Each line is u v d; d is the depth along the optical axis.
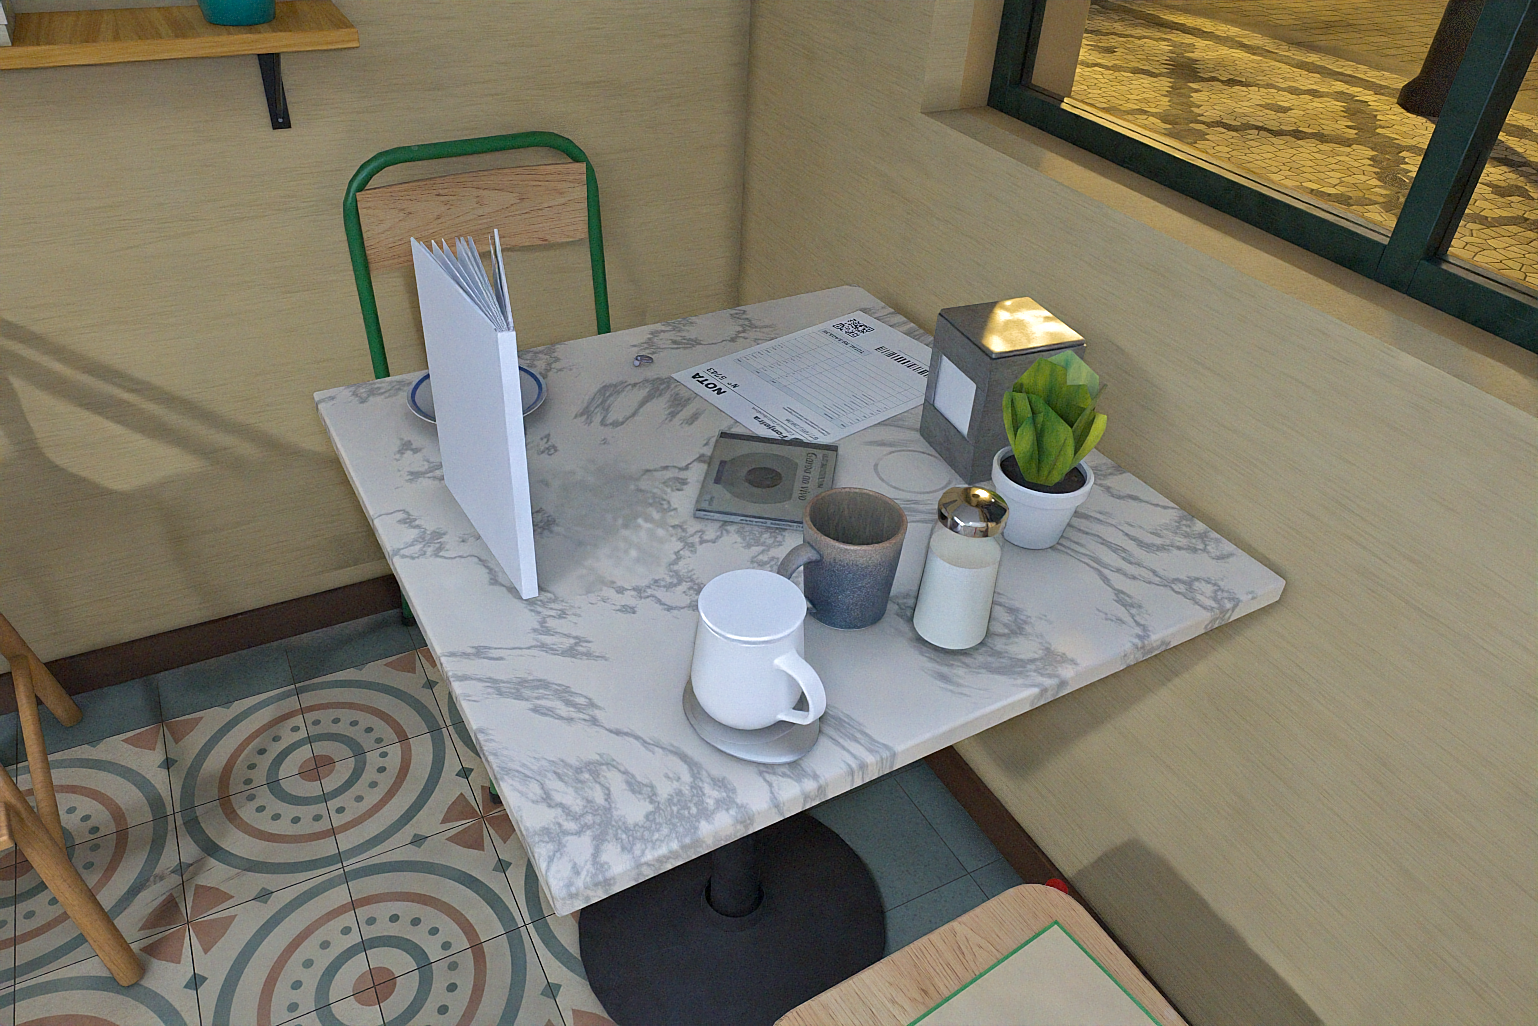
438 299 0.877
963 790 1.676
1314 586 1.036
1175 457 1.151
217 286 1.555
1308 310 0.972
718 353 1.284
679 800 0.753
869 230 1.559
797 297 1.421
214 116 1.438
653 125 1.734
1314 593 1.038
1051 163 1.256
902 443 1.144
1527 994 0.943
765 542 0.994
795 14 1.596
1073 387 0.961
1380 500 0.954
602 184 1.747
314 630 1.932
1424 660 0.954
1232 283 1.036
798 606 0.764
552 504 1.024
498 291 0.875
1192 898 1.292
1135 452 1.201
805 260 1.741
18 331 1.466
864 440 1.145
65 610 1.707
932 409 1.122
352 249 1.534
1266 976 1.215
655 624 0.897
